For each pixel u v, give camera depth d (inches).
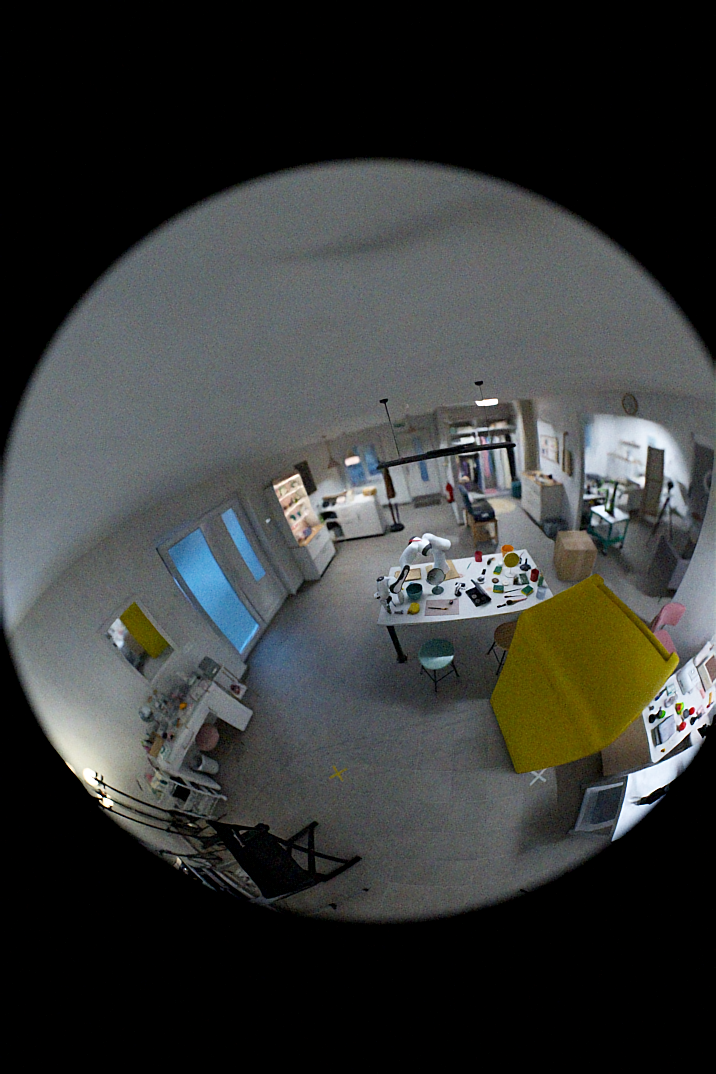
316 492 202.29
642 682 11.17
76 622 19.85
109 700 21.18
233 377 14.50
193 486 83.01
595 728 11.97
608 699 13.81
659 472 65.51
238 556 117.12
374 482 255.38
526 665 34.24
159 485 37.92
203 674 65.34
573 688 19.48
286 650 107.29
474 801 28.28
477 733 49.94
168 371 7.50
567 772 21.89
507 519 164.89
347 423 110.28
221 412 21.69
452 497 170.80
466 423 199.17
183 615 69.98
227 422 27.08
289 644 111.07
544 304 7.43
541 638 29.95
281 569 144.75
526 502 156.60
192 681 57.51
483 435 201.15
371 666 88.56
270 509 140.00
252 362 13.54
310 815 30.50
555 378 40.97
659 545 49.52
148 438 14.24
